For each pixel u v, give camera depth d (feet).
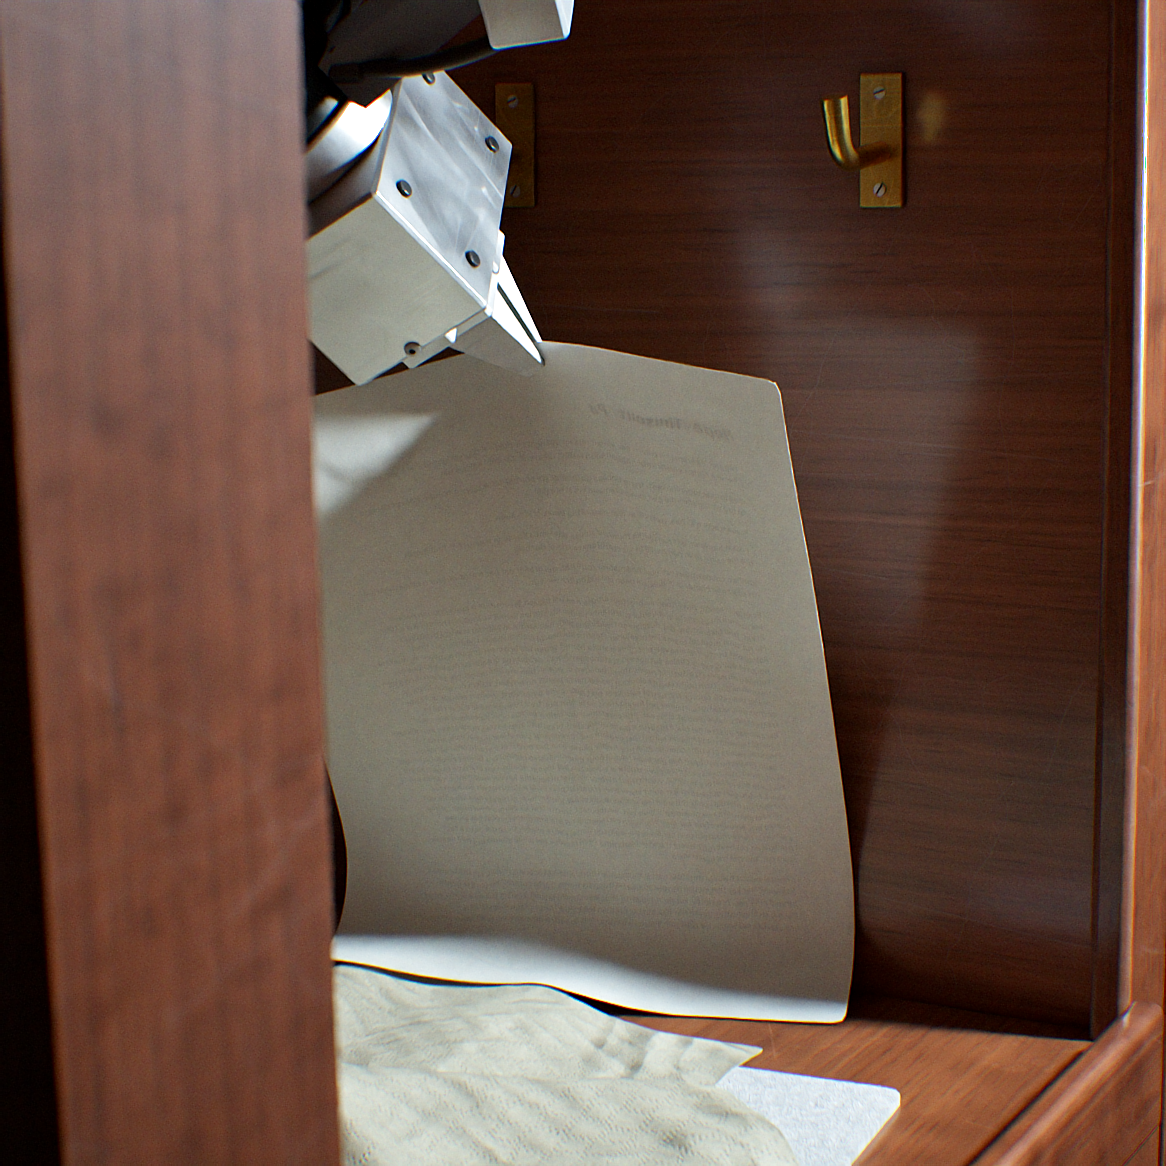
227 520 0.846
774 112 3.074
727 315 3.154
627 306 3.224
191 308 0.820
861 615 3.129
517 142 3.255
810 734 3.083
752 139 3.095
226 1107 0.869
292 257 0.866
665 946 3.236
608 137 3.197
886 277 3.036
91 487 0.784
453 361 2.941
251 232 0.845
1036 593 3.005
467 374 2.956
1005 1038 3.033
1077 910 3.046
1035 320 2.948
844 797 3.184
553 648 3.138
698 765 3.164
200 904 0.848
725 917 3.233
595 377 2.931
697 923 3.241
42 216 0.755
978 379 2.997
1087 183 2.888
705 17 3.099
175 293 0.813
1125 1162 2.850
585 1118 2.709
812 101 3.046
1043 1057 2.967
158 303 0.806
